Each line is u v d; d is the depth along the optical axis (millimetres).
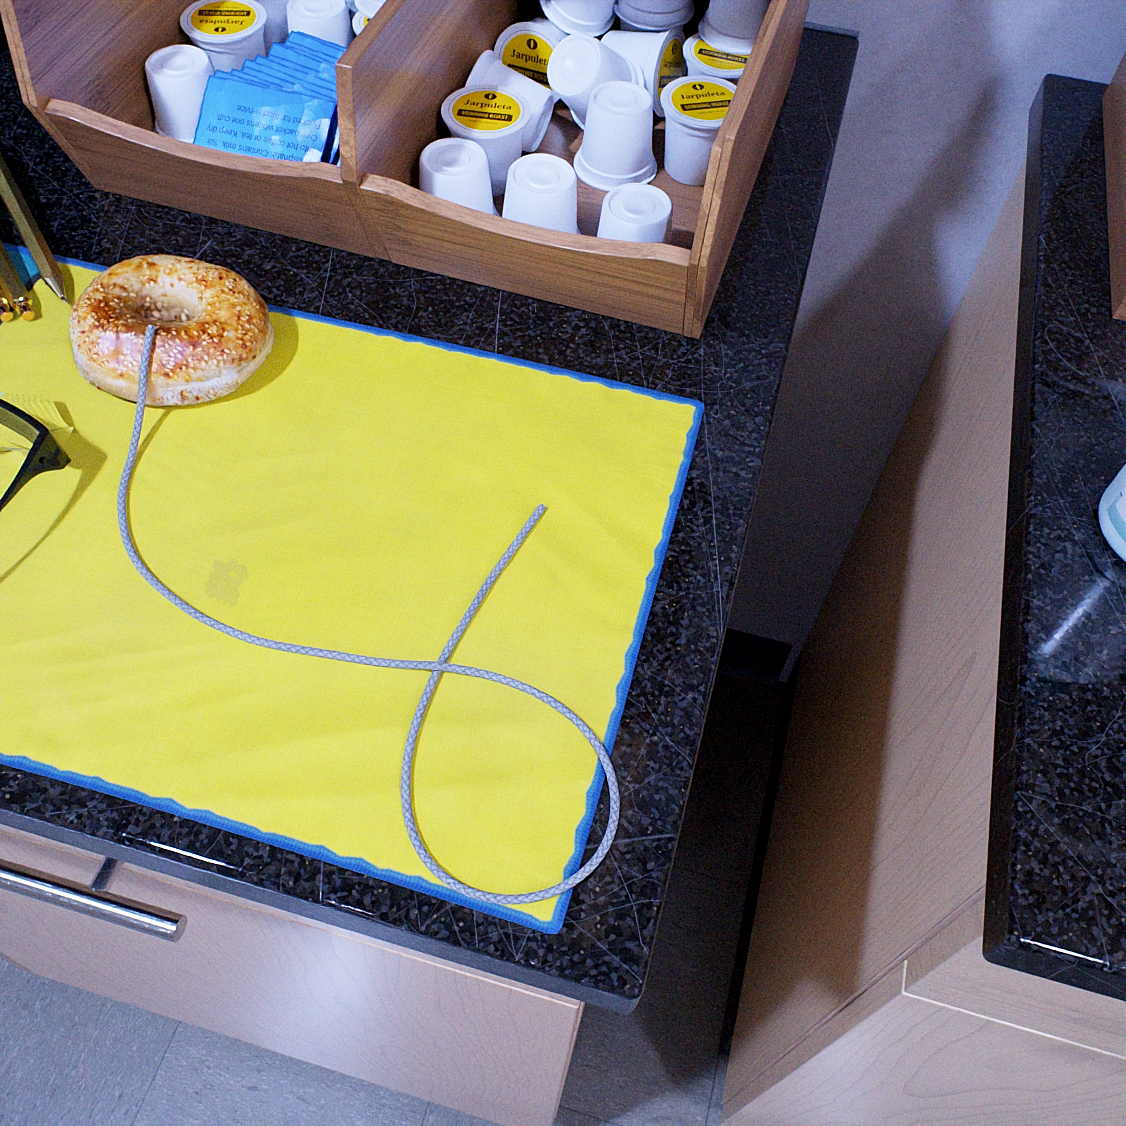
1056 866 412
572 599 472
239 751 426
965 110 770
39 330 553
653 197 557
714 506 506
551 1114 896
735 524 500
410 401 535
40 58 540
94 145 569
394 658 452
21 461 504
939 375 905
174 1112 1159
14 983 1227
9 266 562
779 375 557
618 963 386
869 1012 616
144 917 455
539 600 471
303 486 502
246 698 439
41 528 483
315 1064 1191
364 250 590
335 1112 1164
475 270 572
